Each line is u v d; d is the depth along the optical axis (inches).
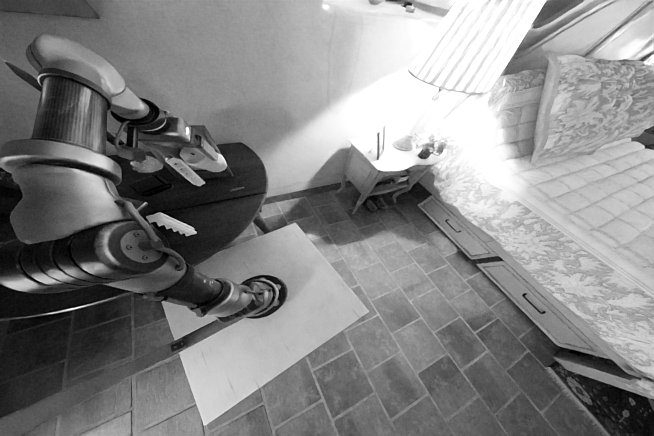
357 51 25.07
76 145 6.11
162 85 21.22
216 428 29.39
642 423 36.82
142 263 6.28
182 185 23.99
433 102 30.96
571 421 35.76
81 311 35.57
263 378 18.64
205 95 23.66
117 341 33.77
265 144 34.62
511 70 34.92
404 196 66.32
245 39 20.02
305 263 26.19
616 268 26.90
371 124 39.64
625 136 46.19
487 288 49.70
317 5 19.52
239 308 13.13
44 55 6.90
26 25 14.73
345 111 33.92
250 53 21.28
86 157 5.99
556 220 30.91
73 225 5.28
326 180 55.92
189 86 22.19
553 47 33.13
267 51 21.66
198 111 25.16
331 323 22.28
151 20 16.64
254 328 20.97
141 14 16.15
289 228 29.15
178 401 30.50
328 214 57.06
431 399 34.92
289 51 22.41
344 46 23.97
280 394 32.56
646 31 38.08
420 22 24.71
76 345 32.74
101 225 5.73
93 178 6.08
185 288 8.83
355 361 36.70
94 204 5.73
